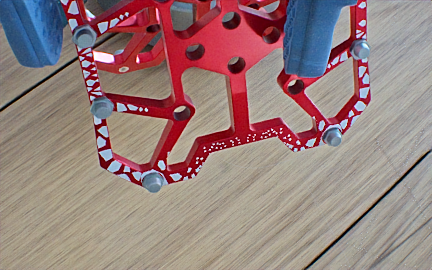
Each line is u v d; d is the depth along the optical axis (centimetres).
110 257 30.7
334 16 14.1
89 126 33.6
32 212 31.2
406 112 35.9
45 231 30.9
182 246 31.3
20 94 34.1
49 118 33.5
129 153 33.1
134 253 30.9
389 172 34.1
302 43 15.2
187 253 31.2
